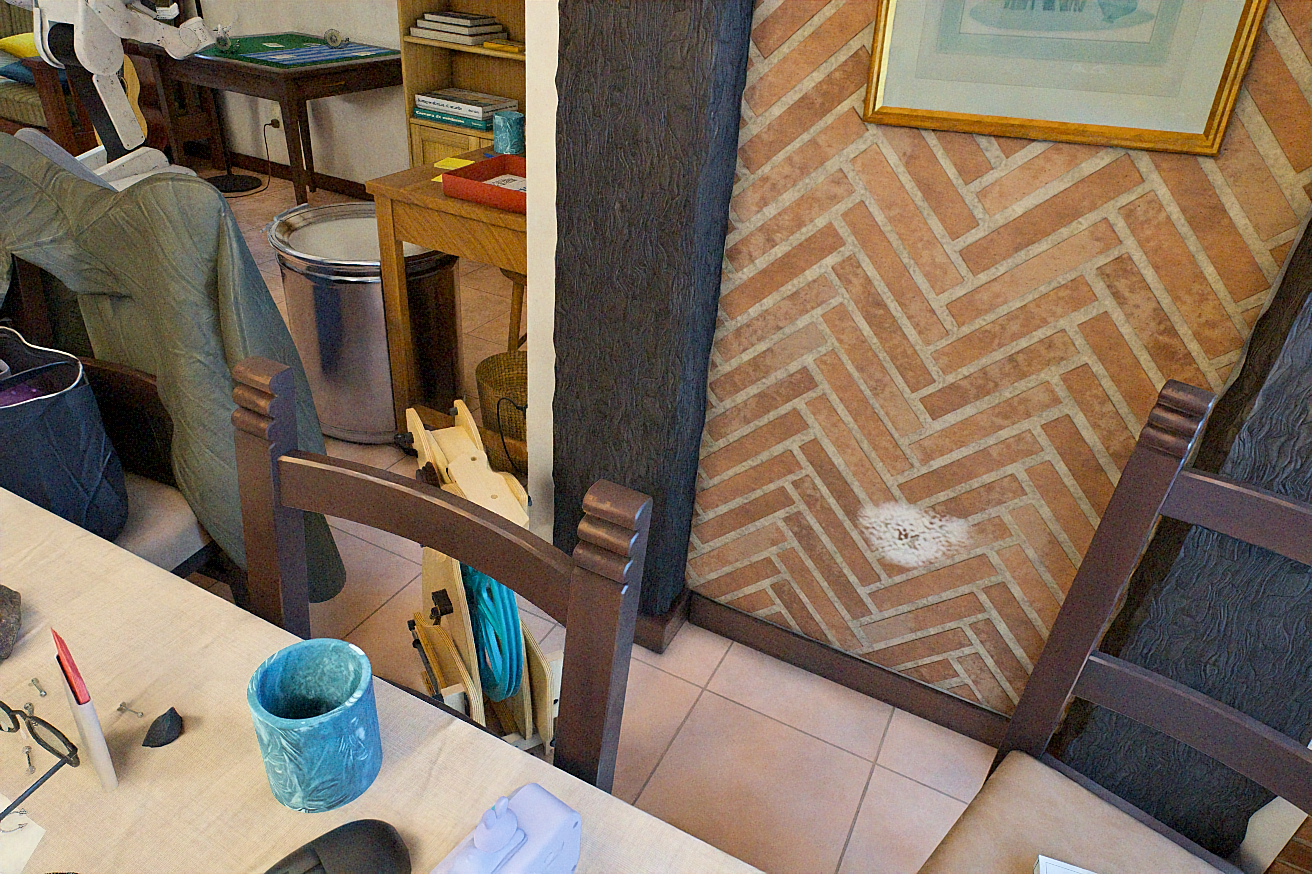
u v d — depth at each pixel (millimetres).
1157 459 919
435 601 1455
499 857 510
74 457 1202
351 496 815
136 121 3100
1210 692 1291
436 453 1400
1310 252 1037
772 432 1598
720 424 1645
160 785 632
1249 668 1249
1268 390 1080
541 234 1656
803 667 1806
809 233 1399
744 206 1426
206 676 720
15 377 1171
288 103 3207
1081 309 1262
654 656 1811
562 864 566
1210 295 1178
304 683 648
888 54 1214
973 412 1407
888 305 1392
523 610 1898
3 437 1118
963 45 1169
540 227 1649
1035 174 1209
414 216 1997
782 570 1738
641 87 1299
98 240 1287
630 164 1363
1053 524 1431
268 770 611
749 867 611
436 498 779
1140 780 1420
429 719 695
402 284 2126
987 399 1387
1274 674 1237
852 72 1259
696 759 1599
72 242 1308
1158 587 1262
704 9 1203
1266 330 1114
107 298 1424
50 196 1321
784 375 1537
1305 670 1215
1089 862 966
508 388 2417
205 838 600
